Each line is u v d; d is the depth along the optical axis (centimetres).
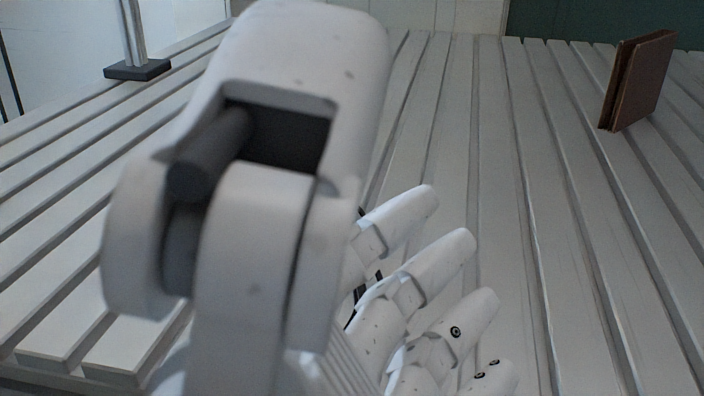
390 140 51.8
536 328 30.3
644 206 40.5
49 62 143.7
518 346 27.3
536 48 84.0
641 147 50.6
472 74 70.3
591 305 30.3
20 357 26.3
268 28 5.4
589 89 66.1
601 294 32.6
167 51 76.3
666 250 35.4
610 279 32.5
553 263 33.8
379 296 14.9
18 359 26.4
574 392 24.8
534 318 31.0
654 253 35.1
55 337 26.9
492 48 83.1
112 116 53.7
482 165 46.0
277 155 5.0
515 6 123.0
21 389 30.0
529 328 28.5
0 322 27.7
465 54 79.2
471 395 15.6
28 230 35.3
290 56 5.1
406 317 15.4
